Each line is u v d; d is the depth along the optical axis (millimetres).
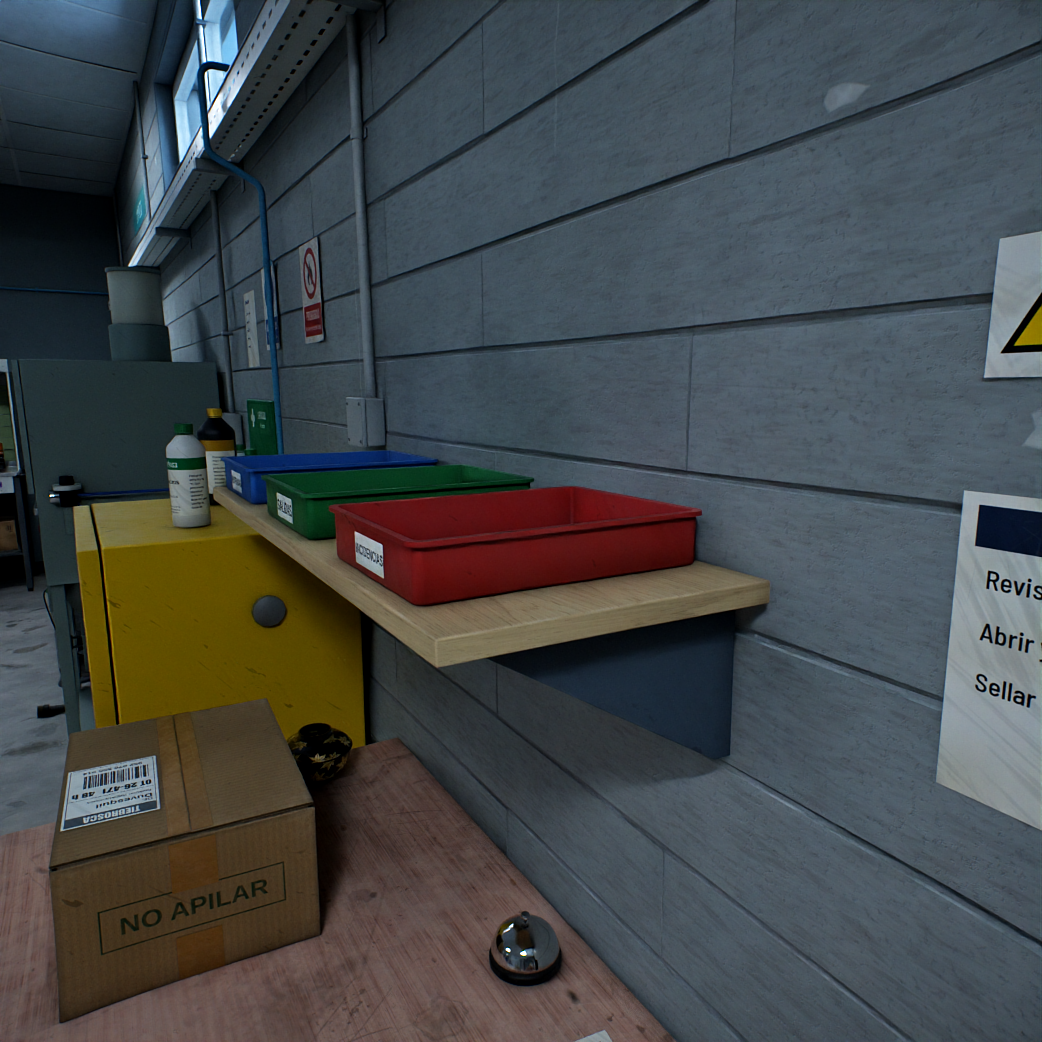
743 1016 726
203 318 3046
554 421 908
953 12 482
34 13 3336
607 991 873
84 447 2609
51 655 4490
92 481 2635
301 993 874
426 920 989
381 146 1291
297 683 1527
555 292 882
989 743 498
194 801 937
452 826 1194
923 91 501
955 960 536
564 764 964
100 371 2598
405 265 1254
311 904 951
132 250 5301
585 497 826
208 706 1450
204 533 1444
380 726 1604
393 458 1326
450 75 1054
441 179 1109
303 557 771
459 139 1049
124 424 2656
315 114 1575
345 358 1571
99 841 859
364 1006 855
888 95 519
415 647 522
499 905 1015
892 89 516
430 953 932
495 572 585
